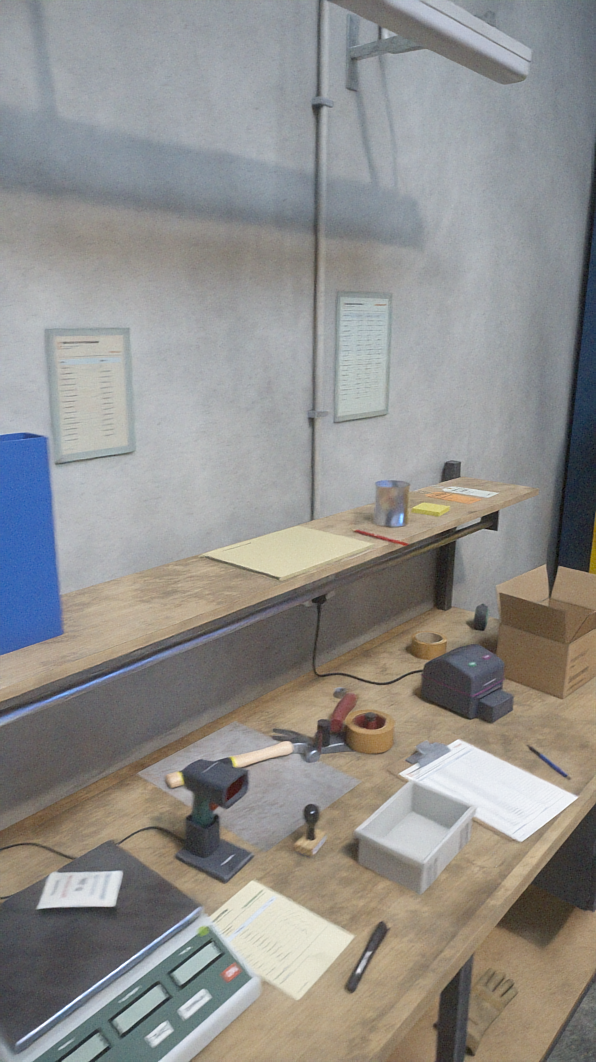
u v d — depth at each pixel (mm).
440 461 2457
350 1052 1026
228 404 1708
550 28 2482
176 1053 979
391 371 2160
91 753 1595
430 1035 1829
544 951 2075
